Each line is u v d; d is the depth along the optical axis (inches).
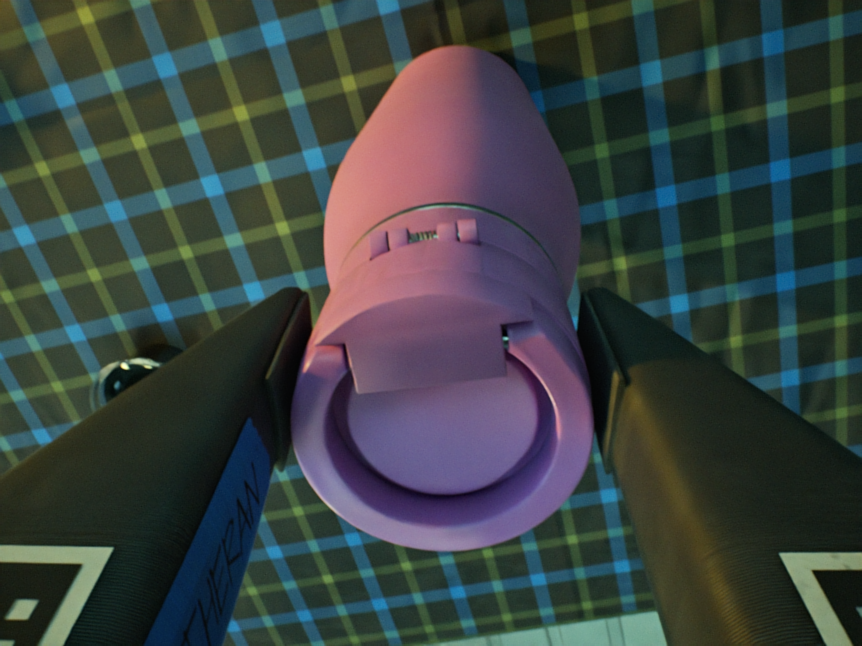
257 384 4.16
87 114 13.84
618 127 13.51
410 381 4.31
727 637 2.66
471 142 6.53
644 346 4.42
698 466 3.36
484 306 4.07
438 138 6.58
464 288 4.13
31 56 13.39
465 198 5.75
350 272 5.02
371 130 7.56
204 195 14.47
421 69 10.57
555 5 12.62
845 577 2.70
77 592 2.67
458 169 6.17
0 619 2.56
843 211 14.02
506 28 12.82
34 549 2.85
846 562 2.77
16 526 2.98
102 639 2.53
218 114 13.73
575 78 13.15
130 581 2.76
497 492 4.96
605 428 4.44
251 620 19.93
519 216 5.88
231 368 4.20
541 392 4.71
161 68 13.39
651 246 14.53
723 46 12.79
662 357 4.29
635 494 3.88
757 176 13.80
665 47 12.84
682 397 3.88
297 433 4.52
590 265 14.77
